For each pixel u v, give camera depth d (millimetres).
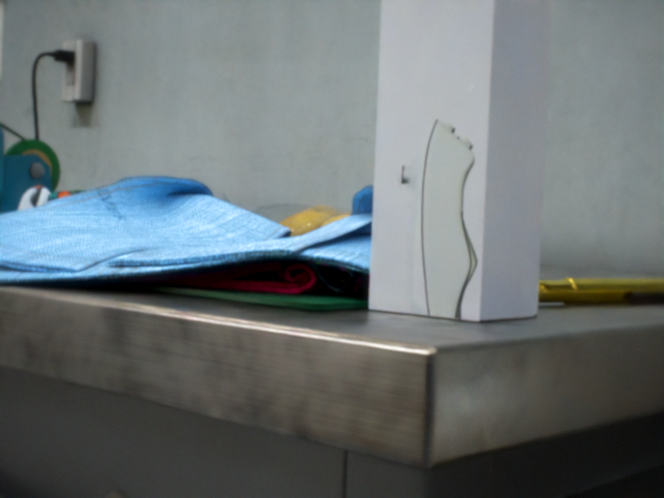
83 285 497
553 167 1065
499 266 393
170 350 390
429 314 400
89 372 427
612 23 1021
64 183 1693
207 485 443
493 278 390
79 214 604
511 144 395
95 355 424
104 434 495
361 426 324
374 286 418
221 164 1424
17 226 541
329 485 394
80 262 479
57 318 444
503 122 390
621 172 1013
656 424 496
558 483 431
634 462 481
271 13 1357
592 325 395
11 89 1811
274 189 1351
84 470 507
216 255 446
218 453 438
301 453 404
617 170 1016
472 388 320
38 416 536
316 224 1045
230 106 1412
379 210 417
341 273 462
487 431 328
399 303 410
